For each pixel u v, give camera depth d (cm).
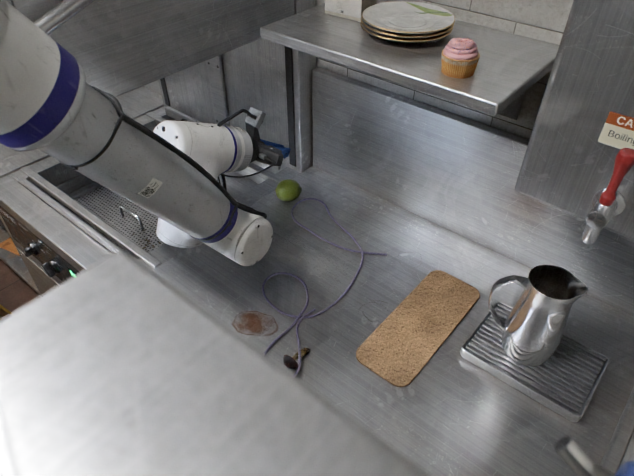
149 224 153.6
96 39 88.5
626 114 73.2
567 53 74.1
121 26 91.0
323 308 113.4
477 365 101.7
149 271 20.1
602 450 89.5
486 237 126.9
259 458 14.5
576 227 109.9
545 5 94.2
